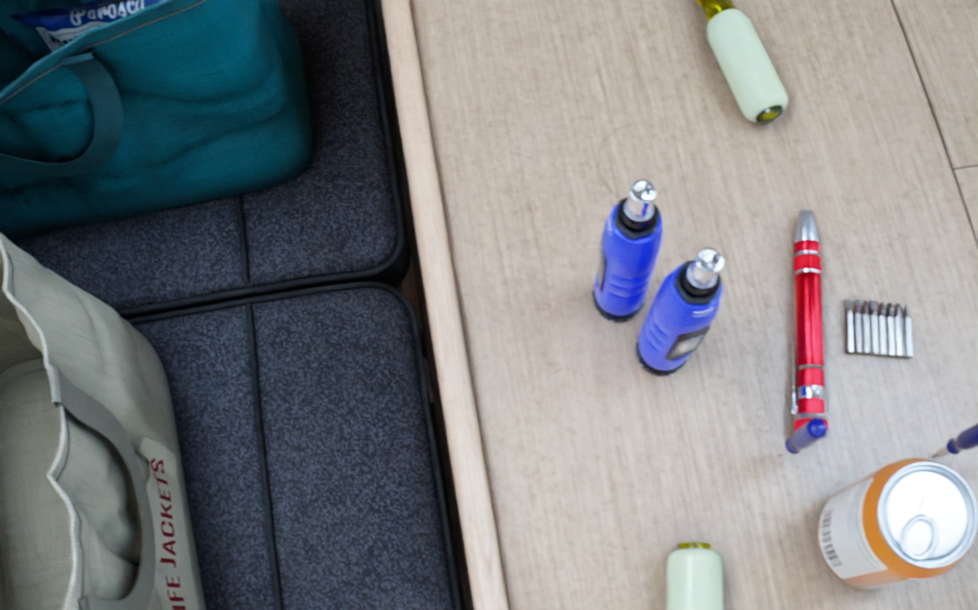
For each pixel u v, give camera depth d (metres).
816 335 0.638
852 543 0.539
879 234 0.677
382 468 0.904
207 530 0.886
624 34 0.731
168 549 0.815
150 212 0.987
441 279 0.659
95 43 0.708
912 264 0.670
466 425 0.629
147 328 0.957
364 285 0.979
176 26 0.718
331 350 0.937
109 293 0.968
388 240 0.988
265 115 0.880
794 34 0.727
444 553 0.903
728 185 0.692
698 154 0.699
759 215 0.684
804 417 0.621
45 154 0.839
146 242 0.977
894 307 0.658
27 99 0.744
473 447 0.625
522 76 0.723
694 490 0.629
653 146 0.702
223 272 0.973
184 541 0.848
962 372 0.645
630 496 0.630
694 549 0.590
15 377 0.936
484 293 0.674
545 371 0.656
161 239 0.977
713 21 0.703
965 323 0.655
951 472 0.513
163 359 0.942
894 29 0.726
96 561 0.632
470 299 0.673
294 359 0.938
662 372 0.646
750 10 0.734
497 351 0.661
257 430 0.915
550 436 0.643
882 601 0.603
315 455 0.906
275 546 0.883
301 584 0.872
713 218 0.685
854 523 0.531
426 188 0.679
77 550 0.567
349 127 1.013
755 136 0.702
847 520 0.544
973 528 0.504
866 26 0.728
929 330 0.655
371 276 0.988
